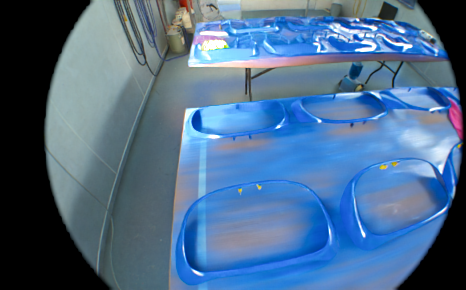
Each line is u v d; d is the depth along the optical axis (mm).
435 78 2254
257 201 556
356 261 439
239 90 2186
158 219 1225
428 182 575
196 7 2538
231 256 458
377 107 836
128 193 1345
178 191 577
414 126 755
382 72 2485
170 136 1724
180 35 2685
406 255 432
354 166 630
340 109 825
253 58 1164
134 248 1091
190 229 502
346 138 714
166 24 2878
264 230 501
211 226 508
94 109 1212
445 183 520
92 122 1180
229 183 595
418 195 547
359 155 660
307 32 1347
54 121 831
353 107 835
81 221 934
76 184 960
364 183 587
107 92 1381
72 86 996
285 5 4375
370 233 453
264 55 1168
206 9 2408
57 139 848
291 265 442
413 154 657
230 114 809
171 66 2597
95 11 1180
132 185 1390
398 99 805
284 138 717
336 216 521
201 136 658
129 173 1461
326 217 479
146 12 2208
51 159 780
